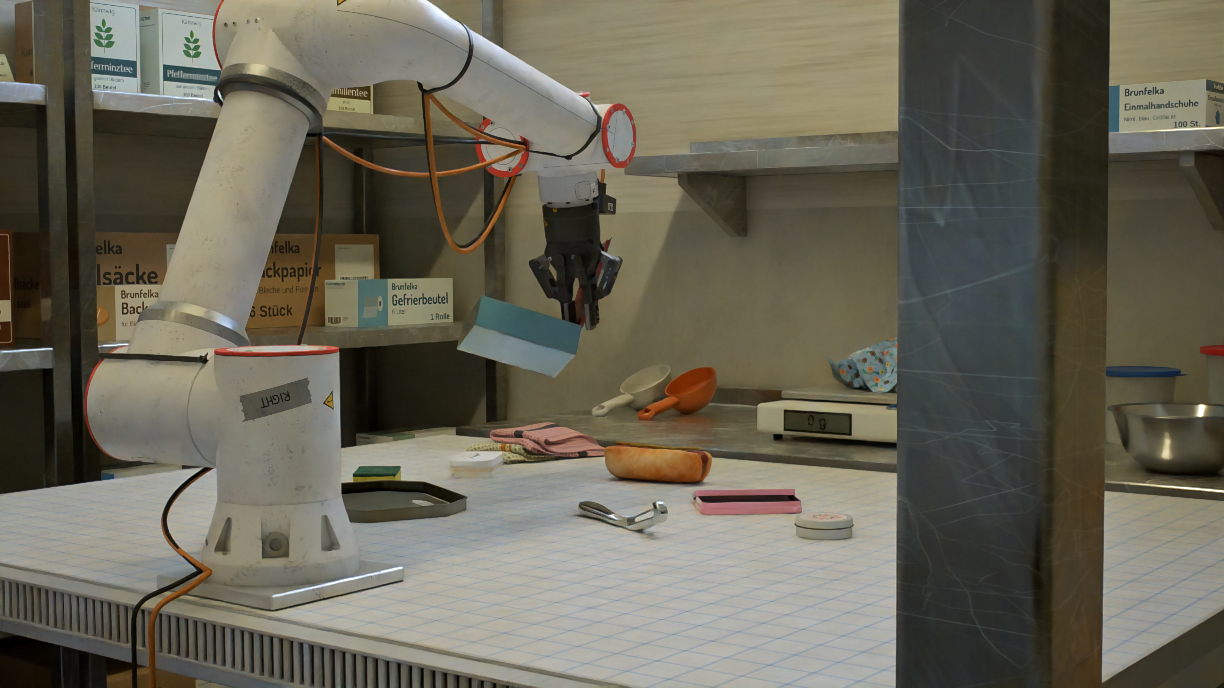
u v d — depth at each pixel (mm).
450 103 3727
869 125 3069
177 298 1586
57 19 2689
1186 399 2728
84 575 1585
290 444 1472
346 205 3841
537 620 1381
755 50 3216
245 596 1440
